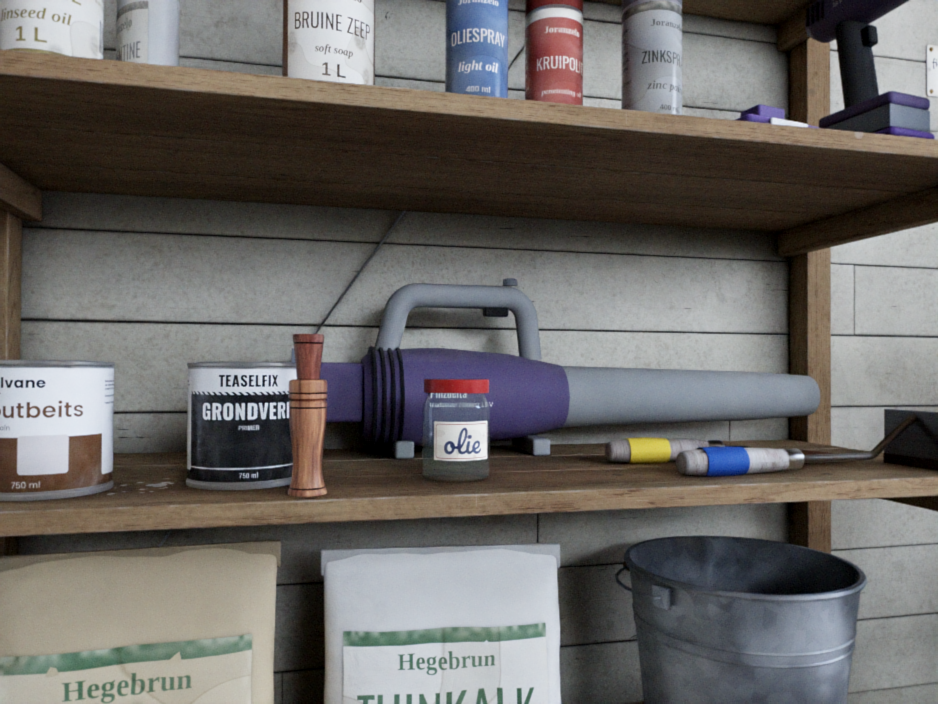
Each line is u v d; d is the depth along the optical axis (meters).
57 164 0.803
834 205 0.977
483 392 0.715
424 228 1.035
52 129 0.682
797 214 1.034
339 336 1.006
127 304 0.943
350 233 1.011
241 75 0.594
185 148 0.738
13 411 0.593
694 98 1.140
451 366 0.898
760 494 0.703
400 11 1.031
